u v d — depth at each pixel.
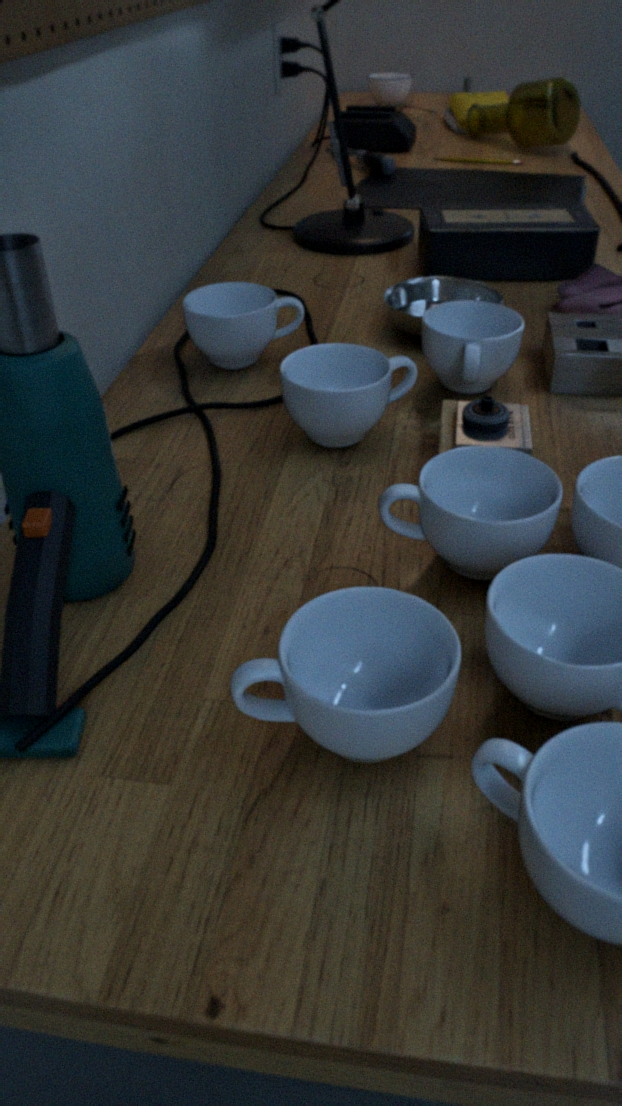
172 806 0.421
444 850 0.398
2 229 0.619
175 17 0.942
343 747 0.403
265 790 0.428
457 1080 0.332
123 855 0.400
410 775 0.433
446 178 1.406
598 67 2.065
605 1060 0.321
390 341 0.872
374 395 0.653
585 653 0.479
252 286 0.833
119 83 0.805
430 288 0.925
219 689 0.485
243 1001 0.343
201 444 0.711
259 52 1.341
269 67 1.418
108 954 0.360
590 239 0.973
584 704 0.419
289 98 1.603
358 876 0.388
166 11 0.852
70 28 0.648
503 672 0.436
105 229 0.805
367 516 0.620
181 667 0.500
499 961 0.354
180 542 0.600
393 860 0.394
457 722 0.461
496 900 0.376
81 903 0.380
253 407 0.754
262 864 0.394
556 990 0.343
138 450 0.705
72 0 0.647
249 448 0.703
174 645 0.515
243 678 0.407
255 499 0.642
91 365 0.801
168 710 0.473
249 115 1.312
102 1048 0.427
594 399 0.760
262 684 0.487
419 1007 0.340
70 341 0.478
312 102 1.852
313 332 0.882
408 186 1.370
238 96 1.238
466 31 2.065
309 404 0.653
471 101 1.741
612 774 0.387
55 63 0.674
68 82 0.700
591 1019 0.333
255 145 1.368
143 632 0.506
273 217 1.248
